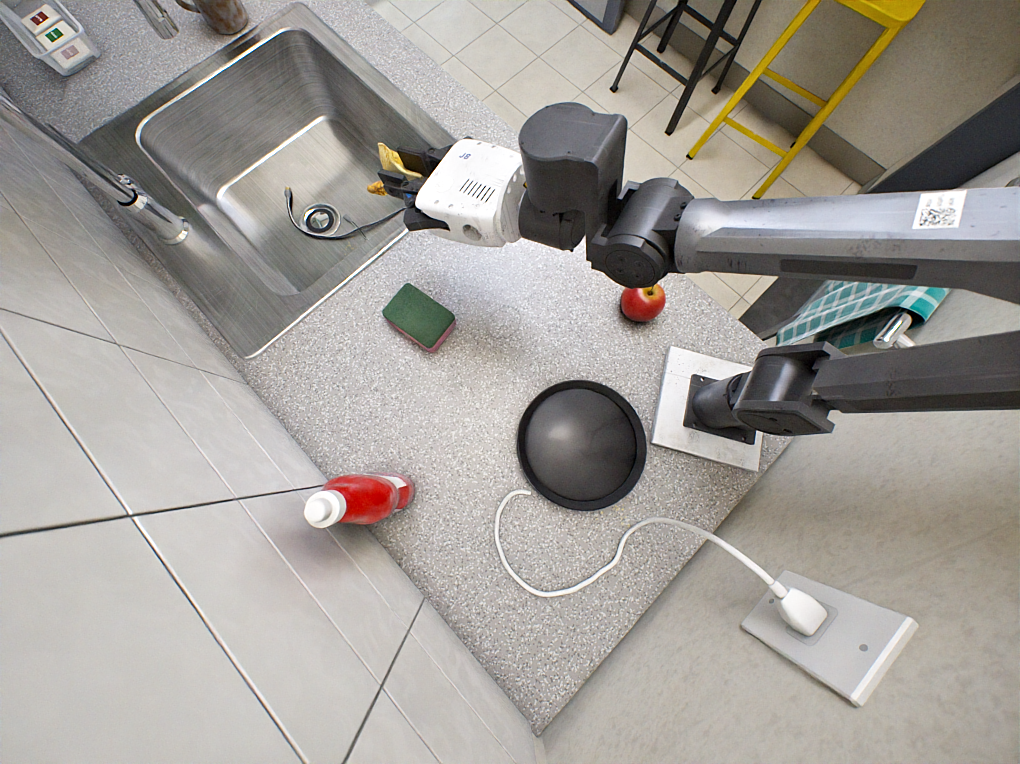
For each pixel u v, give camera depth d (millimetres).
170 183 635
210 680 198
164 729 166
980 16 1171
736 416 436
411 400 555
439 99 676
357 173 841
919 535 316
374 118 745
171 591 217
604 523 517
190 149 743
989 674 223
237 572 268
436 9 1921
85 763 140
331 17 719
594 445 524
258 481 380
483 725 375
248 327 578
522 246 611
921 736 224
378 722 269
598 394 541
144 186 634
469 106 672
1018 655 220
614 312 585
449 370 565
